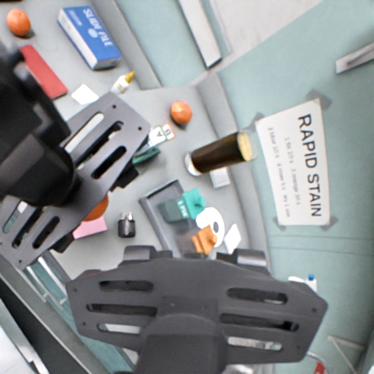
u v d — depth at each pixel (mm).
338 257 373
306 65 143
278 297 93
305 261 469
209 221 411
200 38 192
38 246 164
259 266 107
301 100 194
